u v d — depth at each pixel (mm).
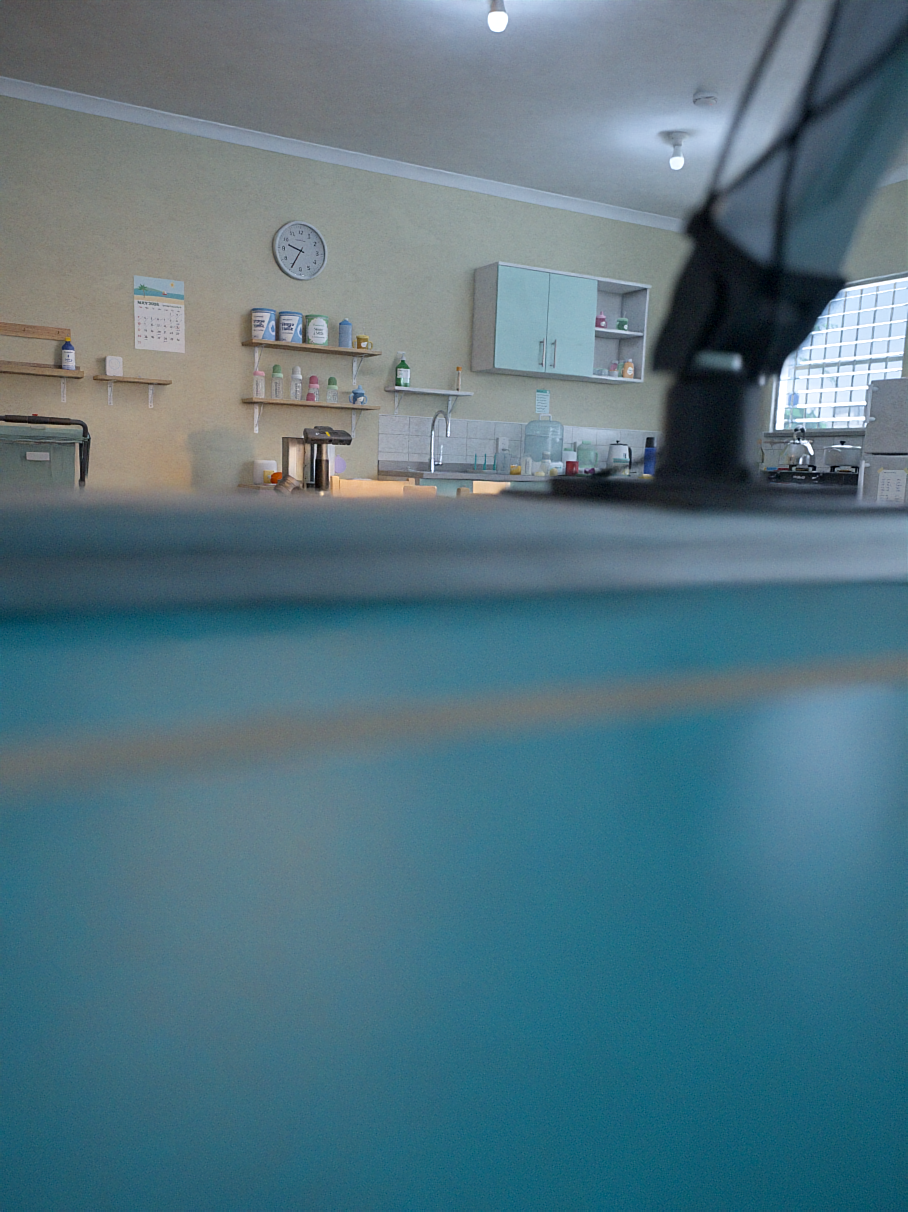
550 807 167
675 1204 78
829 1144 86
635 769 190
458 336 5713
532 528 445
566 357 5775
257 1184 78
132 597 360
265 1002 104
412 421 5645
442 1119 87
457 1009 104
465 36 3752
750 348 558
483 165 5330
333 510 395
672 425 585
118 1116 86
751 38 3691
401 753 195
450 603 409
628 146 4941
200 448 5070
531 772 186
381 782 177
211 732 204
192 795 167
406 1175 80
